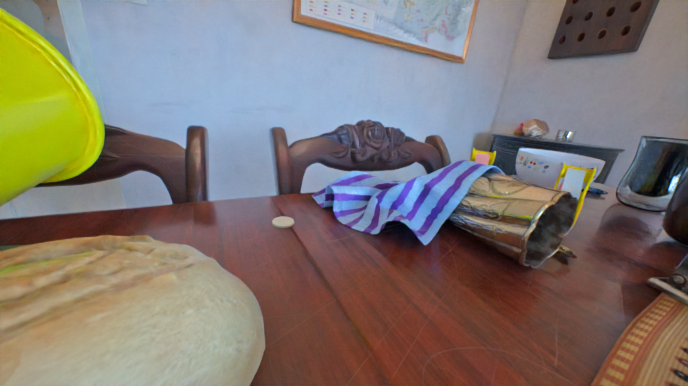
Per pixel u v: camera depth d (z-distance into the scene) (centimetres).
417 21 130.3
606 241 29.0
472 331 15.1
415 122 155.5
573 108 148.7
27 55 11.7
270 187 126.0
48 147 12.2
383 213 28.9
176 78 93.9
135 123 92.9
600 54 135.8
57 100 12.5
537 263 22.6
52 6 191.2
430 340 14.2
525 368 13.1
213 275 8.4
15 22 11.5
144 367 5.3
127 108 90.4
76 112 13.5
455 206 24.9
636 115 127.3
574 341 15.0
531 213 19.5
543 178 42.1
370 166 47.5
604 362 13.6
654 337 15.6
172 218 25.0
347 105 130.2
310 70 115.5
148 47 87.4
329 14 109.4
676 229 29.0
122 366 5.0
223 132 107.6
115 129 29.5
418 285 18.6
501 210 21.3
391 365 12.6
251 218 26.5
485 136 192.9
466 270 21.0
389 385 11.7
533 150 49.8
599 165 39.1
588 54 137.9
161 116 95.8
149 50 87.8
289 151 40.4
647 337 15.6
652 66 121.5
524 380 12.5
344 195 28.8
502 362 13.3
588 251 26.2
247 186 120.4
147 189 101.8
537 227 24.6
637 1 119.7
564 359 13.8
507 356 13.7
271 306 15.5
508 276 20.7
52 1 190.4
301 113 120.4
